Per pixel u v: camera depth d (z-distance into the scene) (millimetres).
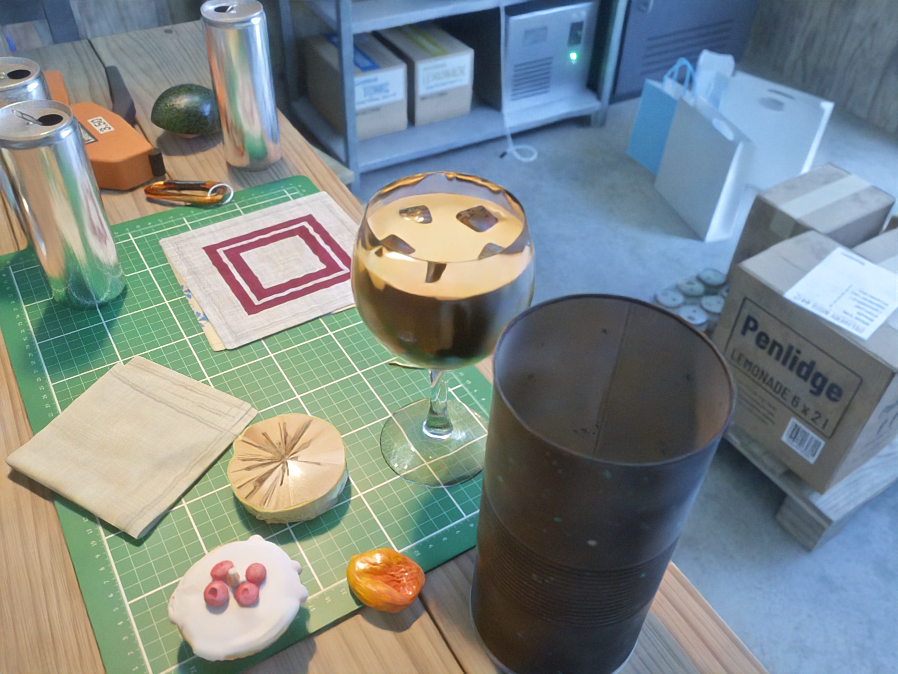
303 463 508
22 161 537
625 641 410
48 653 435
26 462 512
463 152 2541
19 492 511
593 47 2739
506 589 388
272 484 496
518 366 379
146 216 735
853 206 1608
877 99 2761
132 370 587
